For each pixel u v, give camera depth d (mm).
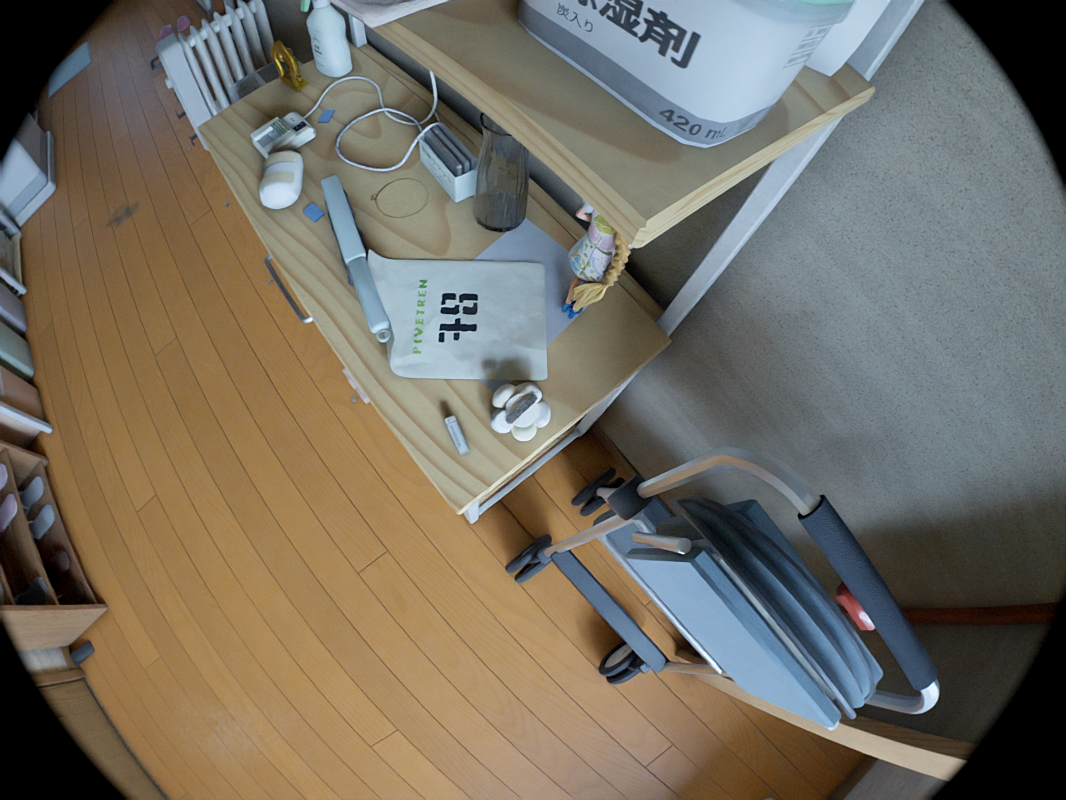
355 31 845
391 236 741
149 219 1489
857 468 601
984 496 406
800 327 557
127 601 1100
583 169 193
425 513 1300
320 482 1294
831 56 229
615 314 734
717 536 454
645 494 650
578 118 200
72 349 1307
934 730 374
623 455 1332
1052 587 324
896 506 562
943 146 267
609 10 166
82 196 1503
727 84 160
